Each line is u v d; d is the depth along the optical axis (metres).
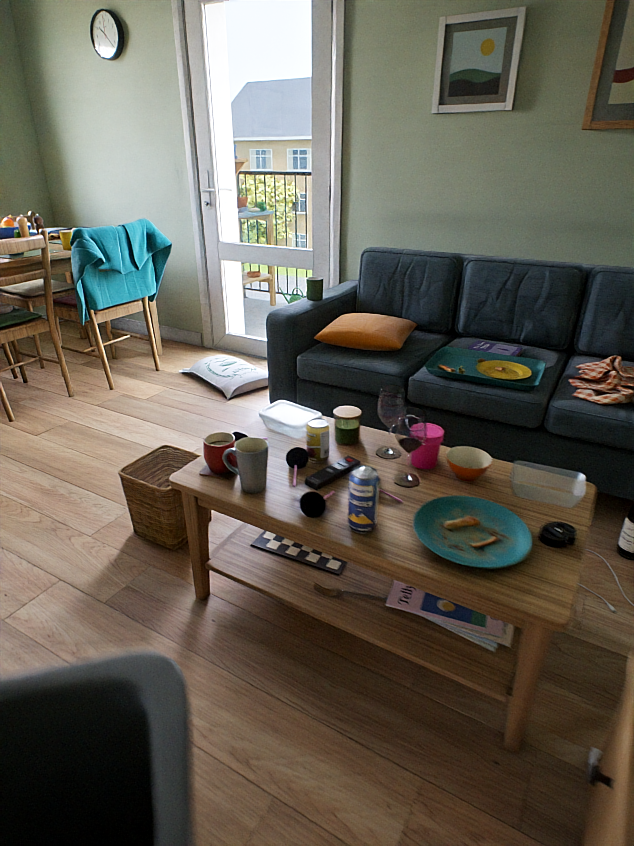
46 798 0.396
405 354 2.272
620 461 1.815
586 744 1.208
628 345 2.127
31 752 0.374
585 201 2.301
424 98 2.460
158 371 3.326
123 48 3.165
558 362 2.213
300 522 1.243
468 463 1.447
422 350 2.325
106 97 3.366
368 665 1.396
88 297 2.772
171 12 2.924
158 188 3.438
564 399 1.861
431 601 1.370
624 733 0.789
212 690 1.331
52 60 3.469
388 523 1.240
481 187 2.484
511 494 1.348
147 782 0.401
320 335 2.271
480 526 1.218
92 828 0.419
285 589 1.436
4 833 0.400
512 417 1.908
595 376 1.941
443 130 2.472
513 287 2.286
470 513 1.261
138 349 3.710
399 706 1.292
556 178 2.321
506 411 1.910
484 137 2.399
